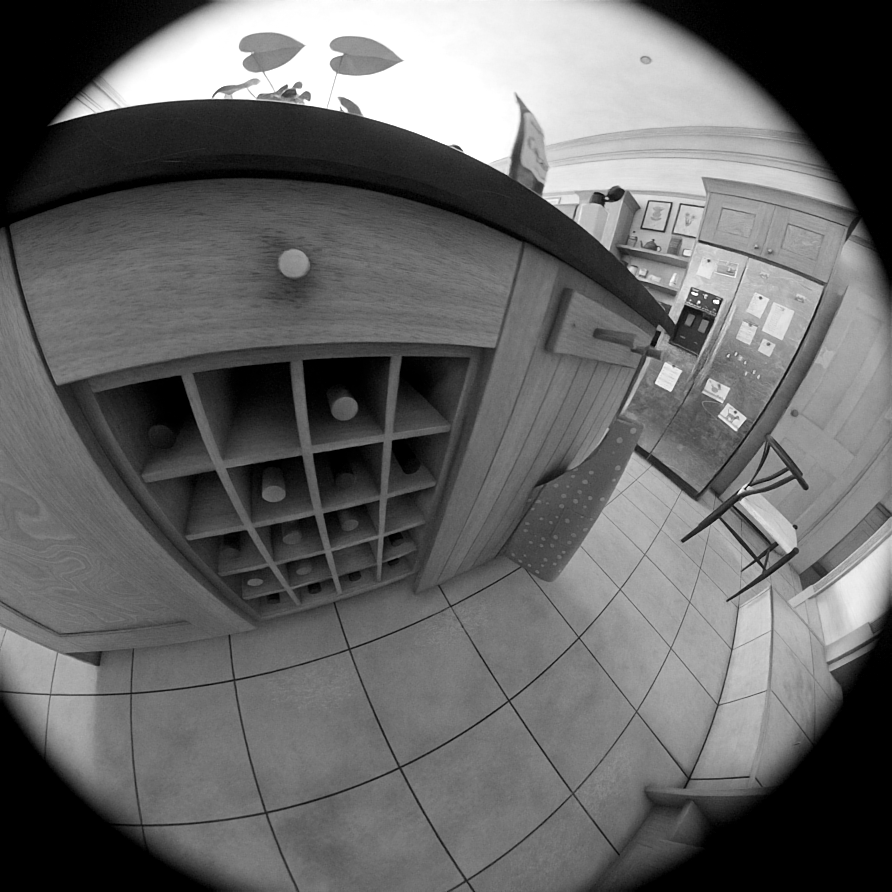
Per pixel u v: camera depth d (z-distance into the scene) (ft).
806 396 2.298
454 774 1.042
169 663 1.176
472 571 2.661
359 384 1.286
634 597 2.433
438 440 1.320
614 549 3.096
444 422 1.194
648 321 1.385
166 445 0.626
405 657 1.825
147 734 0.646
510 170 0.572
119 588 0.671
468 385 1.061
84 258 0.195
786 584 2.208
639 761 0.900
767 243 1.773
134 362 0.383
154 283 0.325
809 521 2.263
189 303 0.395
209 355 0.535
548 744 1.208
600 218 0.998
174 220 0.275
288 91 0.782
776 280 1.843
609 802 0.672
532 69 2.513
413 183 0.391
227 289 0.426
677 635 1.922
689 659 1.631
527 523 2.298
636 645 1.906
